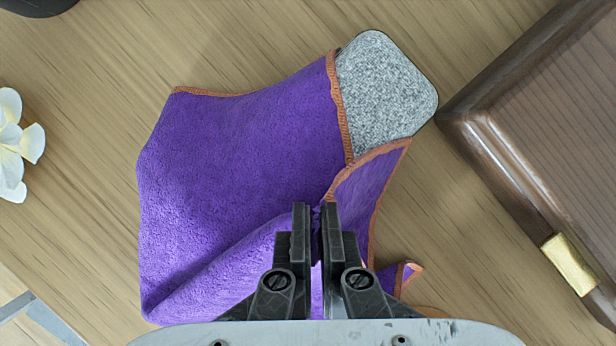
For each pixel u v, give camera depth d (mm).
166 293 233
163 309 211
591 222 184
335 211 155
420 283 266
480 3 240
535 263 266
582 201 182
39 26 236
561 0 236
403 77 203
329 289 132
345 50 206
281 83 215
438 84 247
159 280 232
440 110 240
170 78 243
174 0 236
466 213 260
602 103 175
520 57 204
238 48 241
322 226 148
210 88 244
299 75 210
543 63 173
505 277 267
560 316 272
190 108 228
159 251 219
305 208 159
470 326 90
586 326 274
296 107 203
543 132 177
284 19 239
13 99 230
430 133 251
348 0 238
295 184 205
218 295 198
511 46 237
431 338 87
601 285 208
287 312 113
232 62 242
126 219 255
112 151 248
